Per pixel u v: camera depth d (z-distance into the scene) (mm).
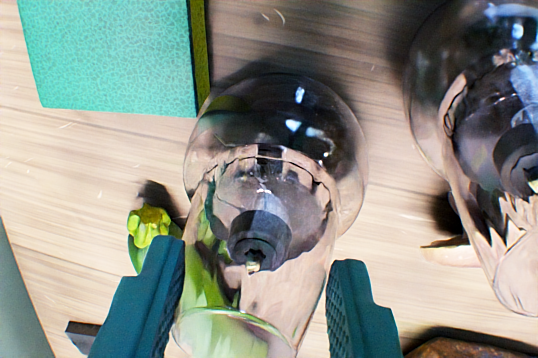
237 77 219
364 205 253
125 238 305
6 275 395
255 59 212
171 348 385
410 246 265
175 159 256
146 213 252
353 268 152
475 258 201
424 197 242
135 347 108
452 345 299
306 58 208
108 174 272
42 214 308
